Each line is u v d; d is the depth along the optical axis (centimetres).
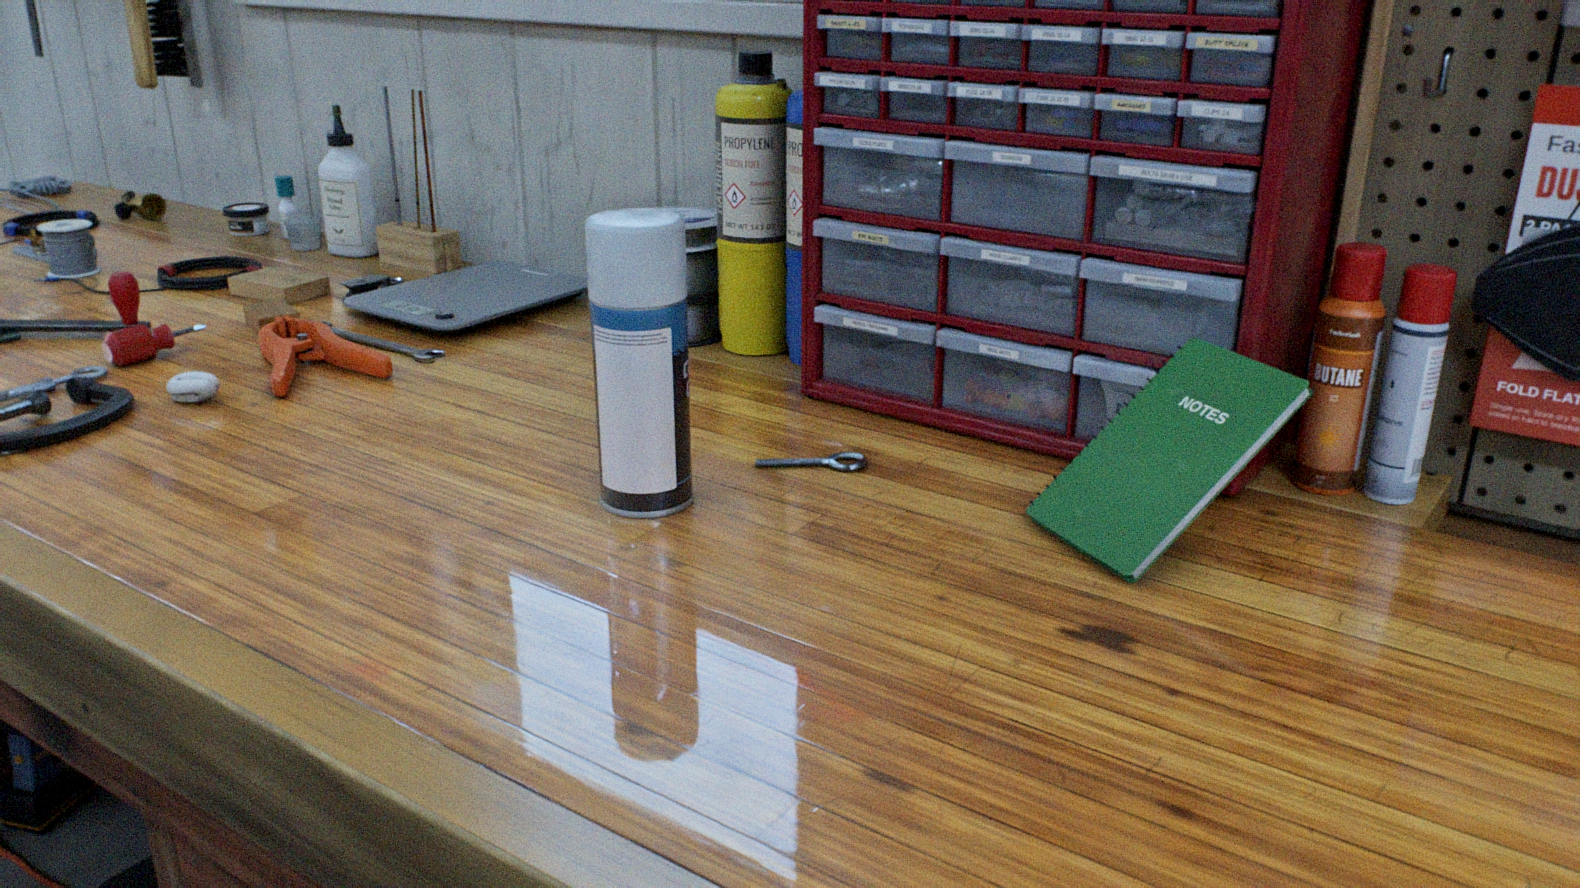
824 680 69.7
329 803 64.3
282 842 68.7
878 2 96.5
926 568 81.9
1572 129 83.4
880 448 100.7
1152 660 71.7
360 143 161.8
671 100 131.2
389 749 63.7
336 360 117.8
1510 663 71.6
